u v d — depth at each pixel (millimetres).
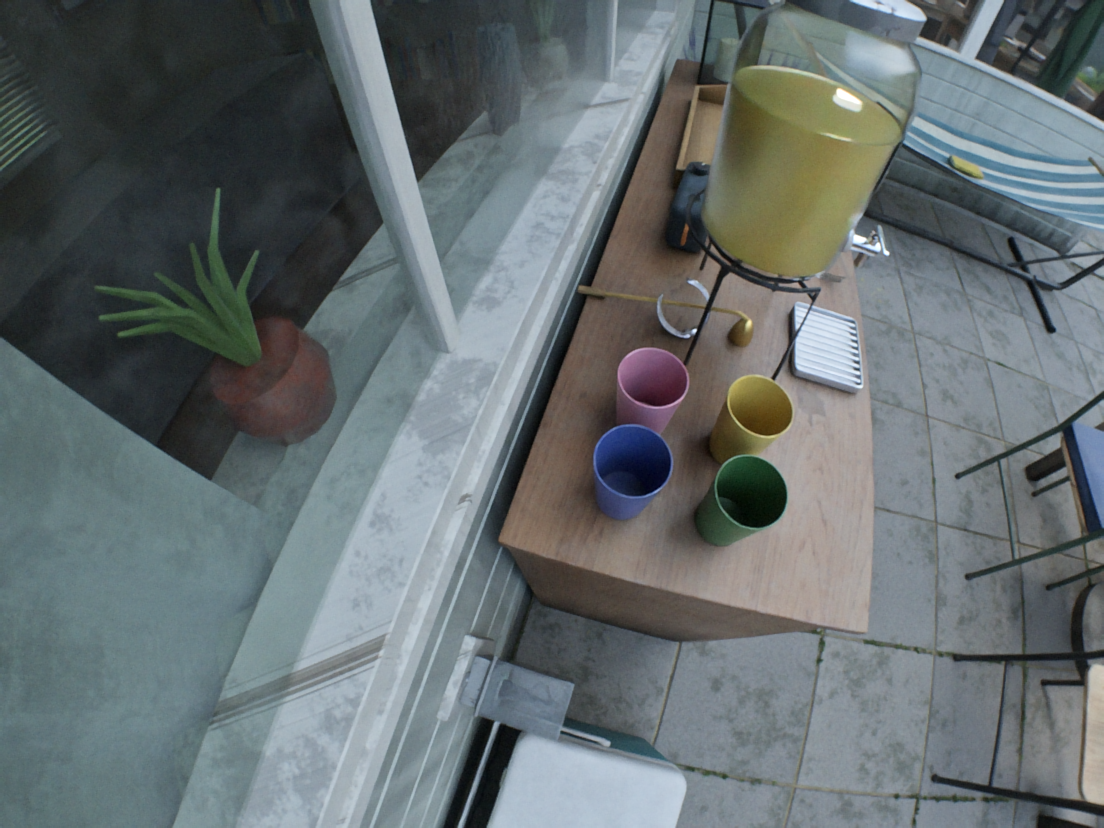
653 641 1172
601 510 490
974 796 830
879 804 876
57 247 973
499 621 803
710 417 543
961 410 1495
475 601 578
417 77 1926
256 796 243
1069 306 1821
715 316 621
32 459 156
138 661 239
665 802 666
